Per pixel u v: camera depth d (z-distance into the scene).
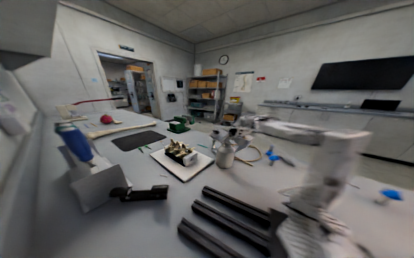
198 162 0.409
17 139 0.411
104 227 0.221
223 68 3.115
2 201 0.205
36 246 0.193
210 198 0.285
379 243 0.205
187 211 0.253
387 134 1.562
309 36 1.999
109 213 0.246
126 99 6.240
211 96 3.354
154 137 0.638
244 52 2.681
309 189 0.155
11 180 0.252
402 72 1.567
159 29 2.517
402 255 0.190
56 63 1.084
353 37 1.741
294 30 2.057
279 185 0.328
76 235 0.209
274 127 0.196
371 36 1.650
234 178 0.351
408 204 0.278
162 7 1.899
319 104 2.215
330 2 1.734
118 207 0.259
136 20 2.162
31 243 0.197
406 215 0.253
